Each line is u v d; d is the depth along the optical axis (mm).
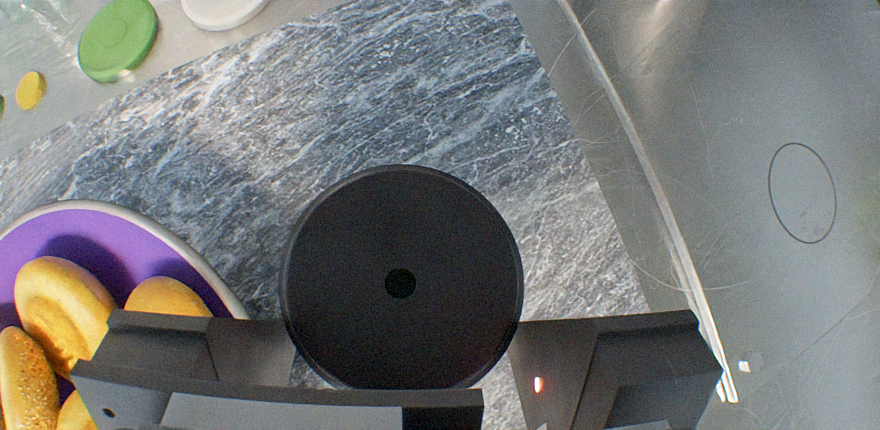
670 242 299
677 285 293
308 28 316
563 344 125
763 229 294
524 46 321
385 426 77
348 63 312
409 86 310
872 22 368
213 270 209
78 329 193
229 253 281
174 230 281
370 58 313
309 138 299
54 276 187
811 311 283
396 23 320
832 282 289
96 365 80
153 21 304
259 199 289
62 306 188
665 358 97
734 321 279
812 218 299
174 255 212
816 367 284
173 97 300
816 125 317
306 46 313
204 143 295
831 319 283
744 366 273
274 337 156
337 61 312
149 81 302
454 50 318
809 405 278
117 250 224
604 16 322
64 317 191
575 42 326
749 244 291
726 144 306
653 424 83
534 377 151
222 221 285
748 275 287
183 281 219
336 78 309
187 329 95
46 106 295
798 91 323
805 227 297
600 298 287
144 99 299
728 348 275
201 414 74
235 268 279
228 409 76
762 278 287
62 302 187
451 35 320
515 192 299
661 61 317
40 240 215
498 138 306
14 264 212
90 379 76
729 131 309
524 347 166
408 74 312
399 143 301
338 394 83
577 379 113
